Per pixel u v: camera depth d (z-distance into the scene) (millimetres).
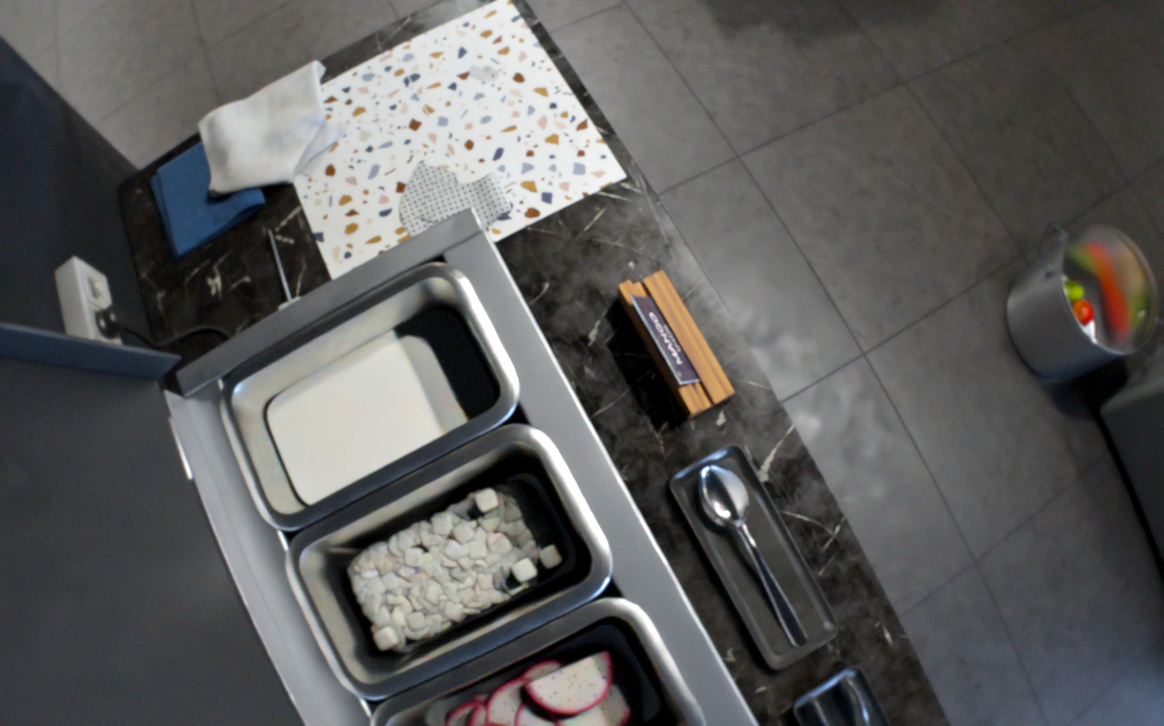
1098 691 1582
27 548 389
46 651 359
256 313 933
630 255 938
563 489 637
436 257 697
